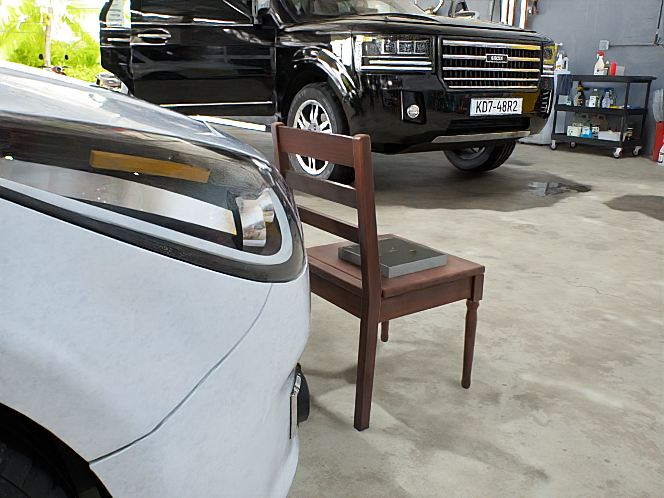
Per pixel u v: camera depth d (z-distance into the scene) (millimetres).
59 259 551
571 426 1494
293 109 4527
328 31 4035
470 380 1671
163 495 644
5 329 513
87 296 571
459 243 3106
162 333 633
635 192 4520
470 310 1606
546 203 4092
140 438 618
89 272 570
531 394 1644
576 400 1614
